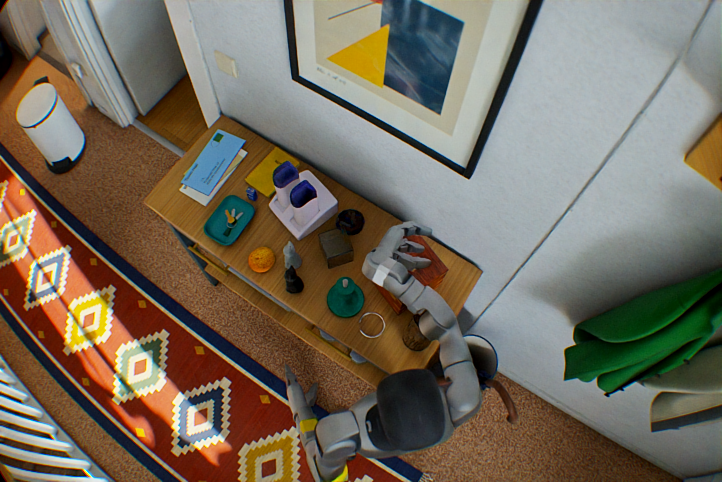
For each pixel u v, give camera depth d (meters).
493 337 1.920
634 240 1.006
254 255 1.444
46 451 2.569
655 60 0.653
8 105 2.636
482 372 1.537
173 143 2.549
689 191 0.804
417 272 1.349
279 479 1.952
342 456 1.007
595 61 0.729
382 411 0.855
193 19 1.296
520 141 0.990
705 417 1.030
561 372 1.809
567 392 1.938
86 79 2.342
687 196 0.816
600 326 1.148
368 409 1.014
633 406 1.671
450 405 1.028
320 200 1.488
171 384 2.076
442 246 1.522
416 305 1.128
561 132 0.902
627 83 0.722
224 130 1.644
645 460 2.026
